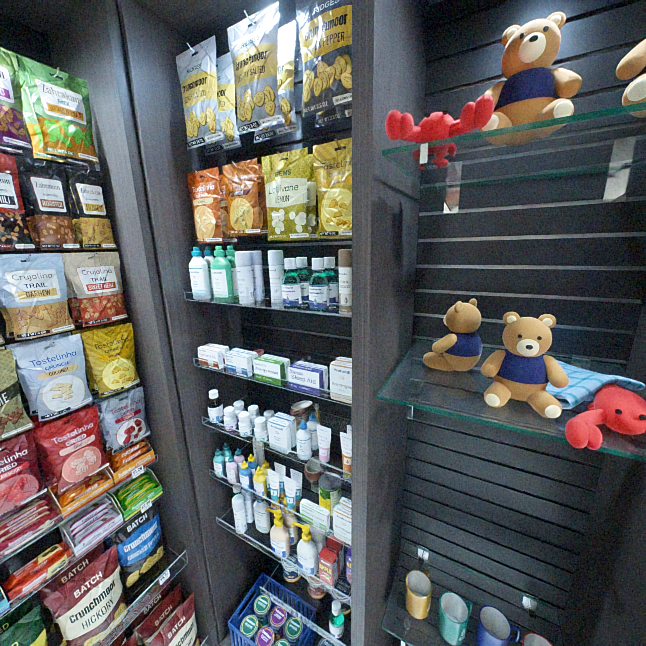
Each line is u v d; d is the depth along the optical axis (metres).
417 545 1.131
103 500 1.015
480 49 0.710
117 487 1.061
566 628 0.882
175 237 0.901
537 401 0.507
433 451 1.010
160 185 0.844
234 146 0.868
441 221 0.838
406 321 0.863
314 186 0.747
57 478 0.824
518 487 0.898
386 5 0.495
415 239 0.860
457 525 1.028
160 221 0.855
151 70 0.791
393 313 0.728
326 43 0.592
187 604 1.185
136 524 1.086
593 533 0.783
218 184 0.845
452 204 0.812
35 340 0.801
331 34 0.585
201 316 1.014
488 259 0.802
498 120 0.436
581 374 0.580
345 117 0.693
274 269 0.816
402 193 0.692
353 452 0.673
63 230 0.772
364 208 0.534
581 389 0.522
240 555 1.325
